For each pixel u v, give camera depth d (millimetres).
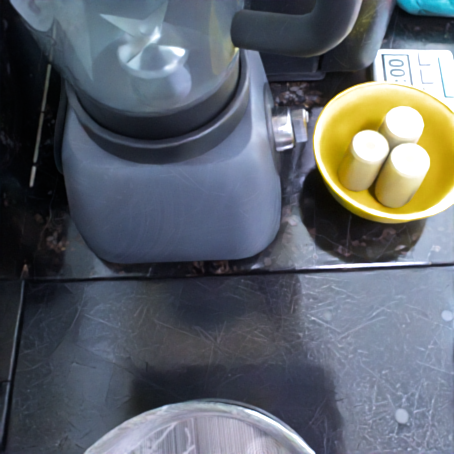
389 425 343
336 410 347
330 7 182
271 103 371
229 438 335
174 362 361
